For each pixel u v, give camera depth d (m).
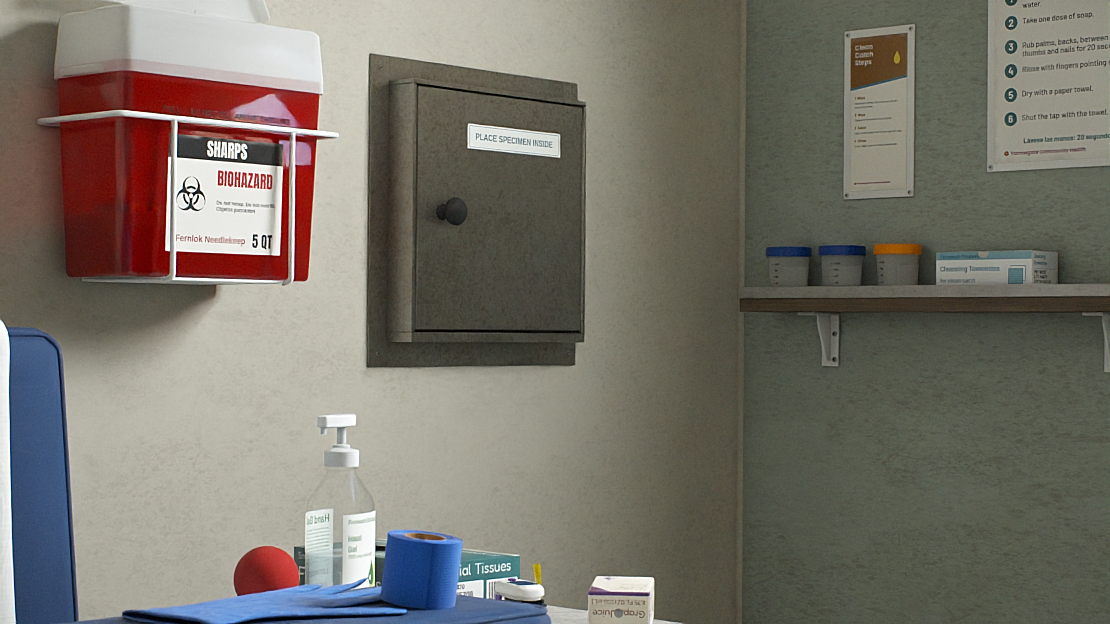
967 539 2.707
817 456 2.871
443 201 2.439
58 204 2.082
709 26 2.908
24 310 2.052
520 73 2.608
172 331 2.191
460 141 2.461
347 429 2.383
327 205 2.359
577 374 2.692
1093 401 2.587
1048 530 2.628
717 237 2.922
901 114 2.780
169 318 2.188
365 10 2.404
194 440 2.214
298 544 2.326
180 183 2.036
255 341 2.278
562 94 2.664
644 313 2.797
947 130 2.736
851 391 2.834
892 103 2.790
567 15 2.676
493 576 1.946
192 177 2.047
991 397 2.686
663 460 2.829
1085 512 2.593
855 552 2.826
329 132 2.165
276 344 2.301
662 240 2.827
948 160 2.734
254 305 2.277
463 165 2.465
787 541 2.903
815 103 2.880
